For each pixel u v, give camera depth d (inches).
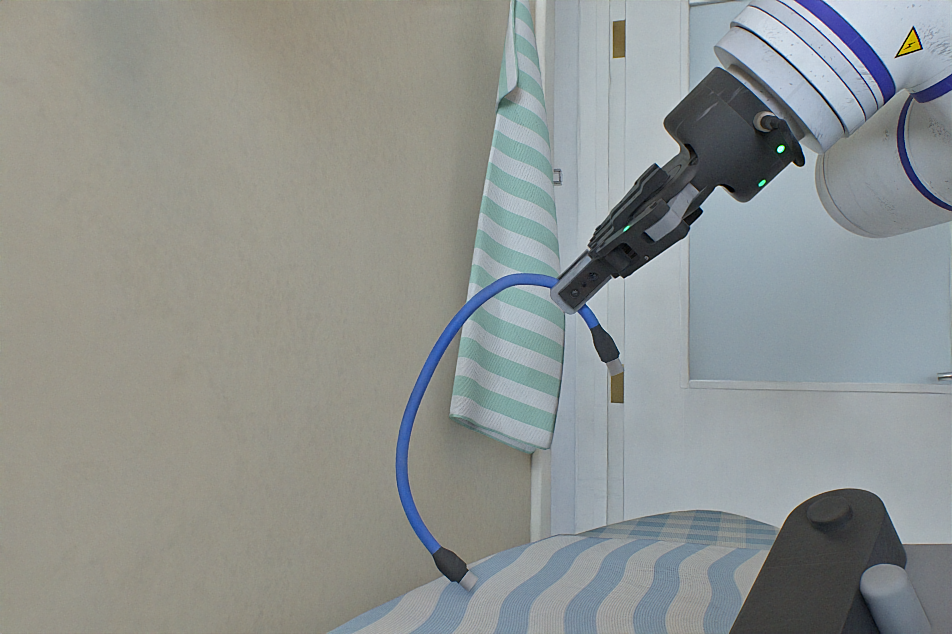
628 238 20.19
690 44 76.28
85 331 14.37
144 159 15.80
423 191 29.57
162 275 16.28
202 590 17.44
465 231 34.01
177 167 16.72
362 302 24.81
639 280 76.04
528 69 34.01
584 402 78.60
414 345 28.71
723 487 72.61
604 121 79.03
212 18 17.85
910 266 69.23
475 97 35.35
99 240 14.69
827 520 3.95
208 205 17.69
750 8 19.84
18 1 13.07
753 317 73.14
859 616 3.53
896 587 3.47
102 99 14.77
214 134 17.90
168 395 16.44
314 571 21.98
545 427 33.35
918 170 22.11
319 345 22.29
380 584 25.95
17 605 13.01
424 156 29.68
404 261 27.89
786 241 72.58
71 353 14.07
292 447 20.93
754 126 19.57
